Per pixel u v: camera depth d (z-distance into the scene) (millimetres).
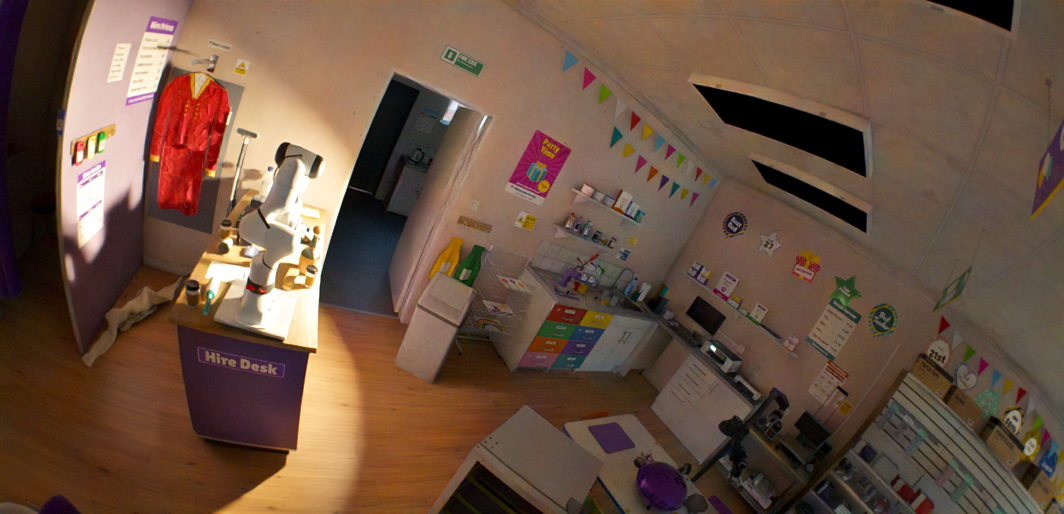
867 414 2243
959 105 507
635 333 3989
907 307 2161
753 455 3116
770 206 3703
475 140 2730
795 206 3333
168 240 1758
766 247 3648
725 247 4115
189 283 909
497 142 2730
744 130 2225
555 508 1108
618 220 3771
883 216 1782
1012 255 600
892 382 2118
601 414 2330
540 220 3303
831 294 2912
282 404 1261
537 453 1354
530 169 2983
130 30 683
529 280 3417
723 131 2746
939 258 1426
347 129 2154
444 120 5865
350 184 5717
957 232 1027
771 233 3636
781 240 3521
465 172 2748
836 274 2906
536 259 3504
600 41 2338
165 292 1651
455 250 3007
